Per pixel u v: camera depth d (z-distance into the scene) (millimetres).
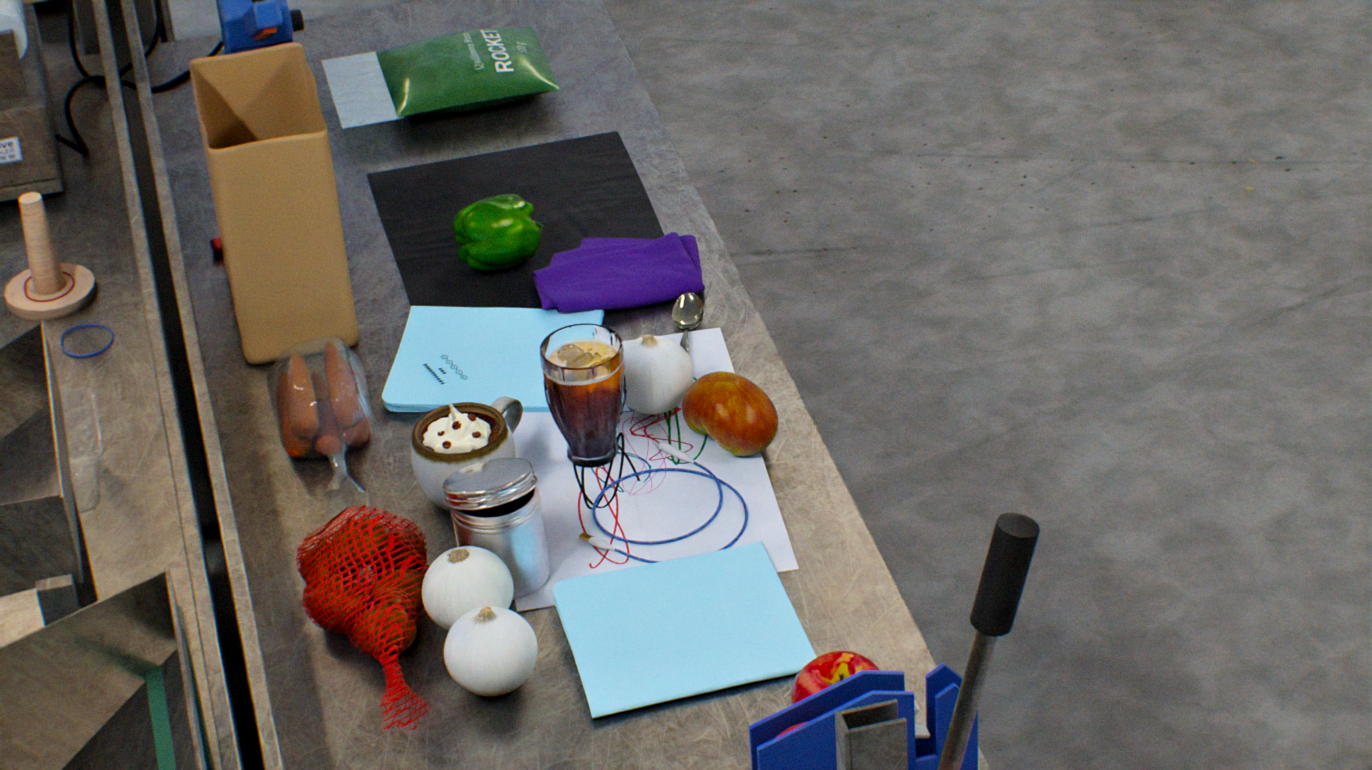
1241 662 3772
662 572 2697
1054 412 4266
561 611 2657
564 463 2870
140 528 2822
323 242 2985
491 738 2534
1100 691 3741
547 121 3457
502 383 2980
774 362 3000
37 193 3124
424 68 3473
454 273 3181
